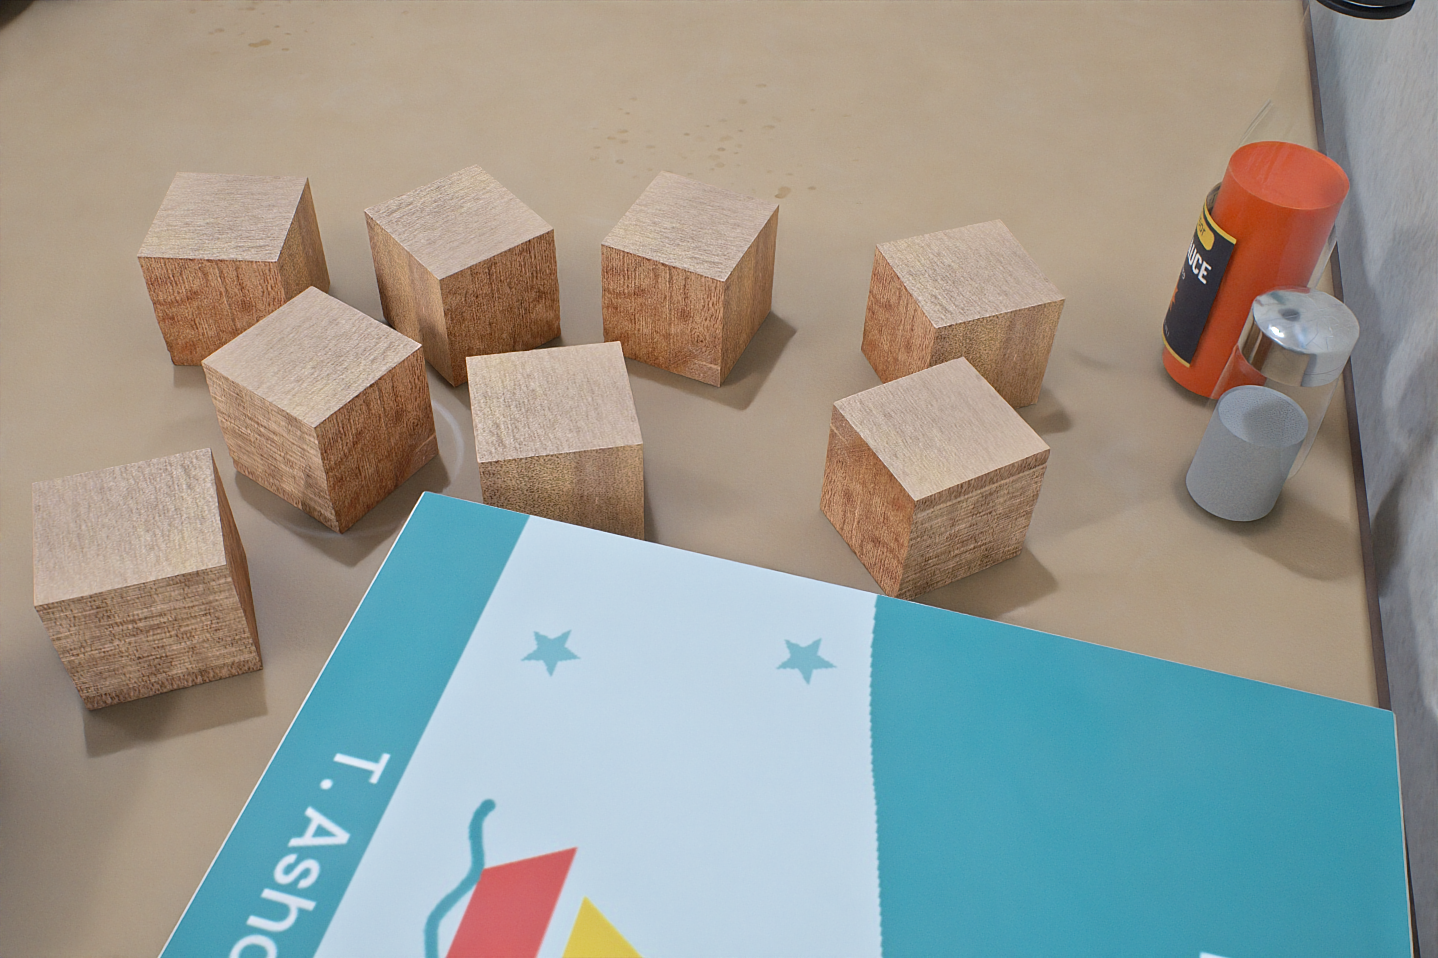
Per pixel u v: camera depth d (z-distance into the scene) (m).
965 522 0.436
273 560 0.455
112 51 0.660
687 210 0.508
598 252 0.570
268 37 0.674
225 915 0.314
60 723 0.410
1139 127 0.649
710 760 0.346
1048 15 0.717
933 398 0.445
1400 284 0.570
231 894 0.317
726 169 0.614
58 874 0.378
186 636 0.403
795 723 0.354
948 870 0.328
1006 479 0.431
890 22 0.706
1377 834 0.339
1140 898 0.325
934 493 0.417
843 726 0.354
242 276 0.485
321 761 0.341
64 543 0.392
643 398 0.513
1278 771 0.350
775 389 0.519
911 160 0.624
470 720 0.351
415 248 0.487
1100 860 0.331
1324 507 0.488
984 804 0.340
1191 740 0.355
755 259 0.507
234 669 0.421
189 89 0.641
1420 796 0.452
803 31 0.697
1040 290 0.484
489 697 0.356
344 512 0.458
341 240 0.570
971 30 0.704
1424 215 0.557
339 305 0.465
